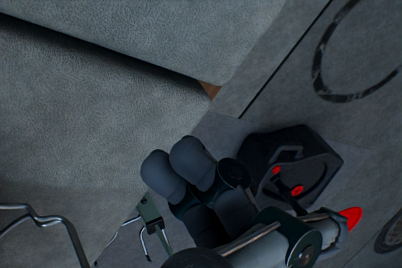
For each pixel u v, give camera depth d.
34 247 0.317
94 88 0.257
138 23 0.243
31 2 0.211
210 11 0.258
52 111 0.254
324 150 1.968
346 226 0.172
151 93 0.277
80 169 0.290
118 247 2.053
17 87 0.235
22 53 0.226
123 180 0.314
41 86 0.241
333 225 0.169
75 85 0.250
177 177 0.204
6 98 0.236
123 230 1.991
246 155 1.947
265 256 0.145
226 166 0.192
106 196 0.316
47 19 0.220
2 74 0.227
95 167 0.295
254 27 0.279
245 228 0.181
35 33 0.233
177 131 0.307
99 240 0.343
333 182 2.537
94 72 0.251
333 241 0.168
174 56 0.267
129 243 2.069
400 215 3.297
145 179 0.205
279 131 2.013
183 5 0.248
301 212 1.834
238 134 1.923
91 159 0.289
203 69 0.283
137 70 0.271
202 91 0.305
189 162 0.189
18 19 0.234
